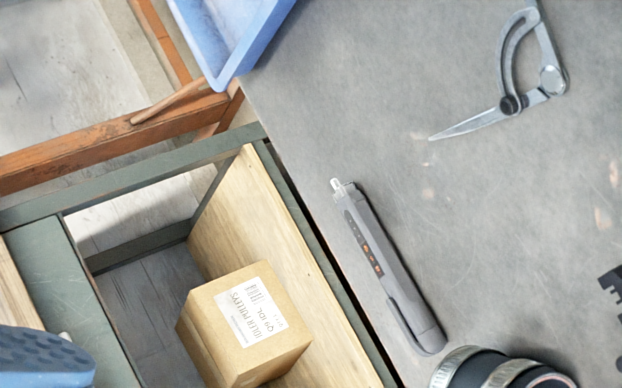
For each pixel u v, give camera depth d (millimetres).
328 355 2399
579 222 583
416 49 655
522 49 570
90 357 178
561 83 546
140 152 3067
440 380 660
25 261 2111
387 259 755
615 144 535
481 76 610
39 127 2995
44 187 2931
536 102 571
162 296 2922
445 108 652
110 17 3186
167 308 2913
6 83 3014
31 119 2996
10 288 2033
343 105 756
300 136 830
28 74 3047
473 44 605
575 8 523
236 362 2351
